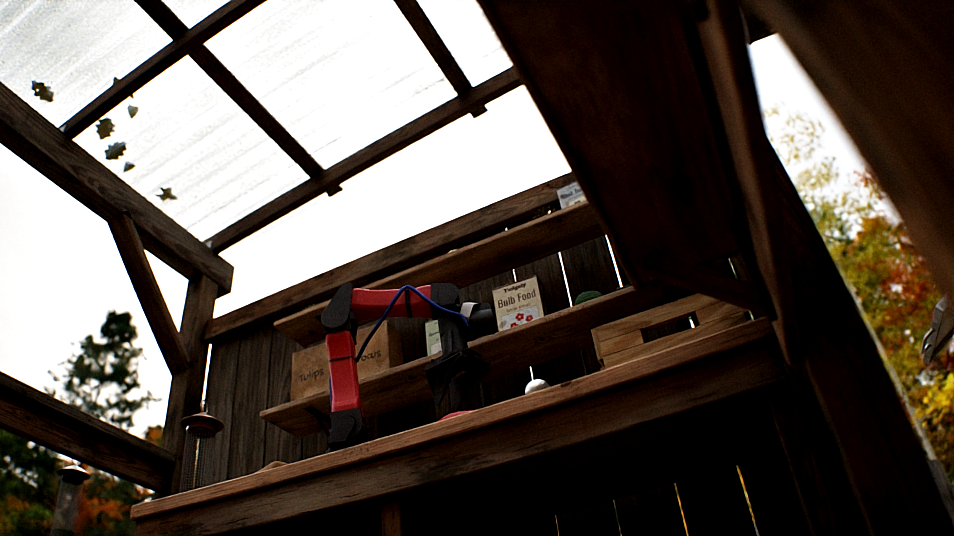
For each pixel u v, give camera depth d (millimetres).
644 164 771
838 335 807
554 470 1261
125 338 40629
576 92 678
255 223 2595
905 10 294
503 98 2517
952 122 254
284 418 1838
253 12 2067
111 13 1934
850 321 808
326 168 2565
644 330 1175
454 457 1060
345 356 1451
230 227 2665
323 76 2289
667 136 738
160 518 1280
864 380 764
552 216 1762
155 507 1289
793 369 1369
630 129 725
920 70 274
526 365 1721
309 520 1371
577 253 1901
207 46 2114
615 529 1454
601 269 1836
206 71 2147
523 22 607
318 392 1841
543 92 675
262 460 2030
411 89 2406
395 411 1901
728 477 1400
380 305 1527
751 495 1358
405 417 1874
